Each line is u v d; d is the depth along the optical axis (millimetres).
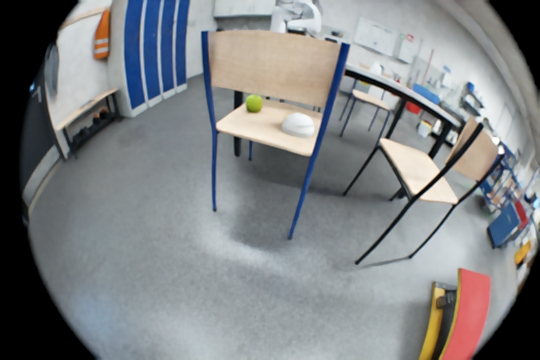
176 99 1894
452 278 555
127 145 1051
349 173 1223
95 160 827
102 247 438
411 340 322
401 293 556
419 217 972
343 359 326
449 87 2270
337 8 2156
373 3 1829
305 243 760
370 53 2648
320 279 629
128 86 1163
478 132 205
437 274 607
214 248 663
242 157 1165
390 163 620
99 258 386
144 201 737
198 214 774
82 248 347
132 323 256
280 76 365
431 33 1727
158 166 956
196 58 2703
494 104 1688
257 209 868
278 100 2197
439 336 257
